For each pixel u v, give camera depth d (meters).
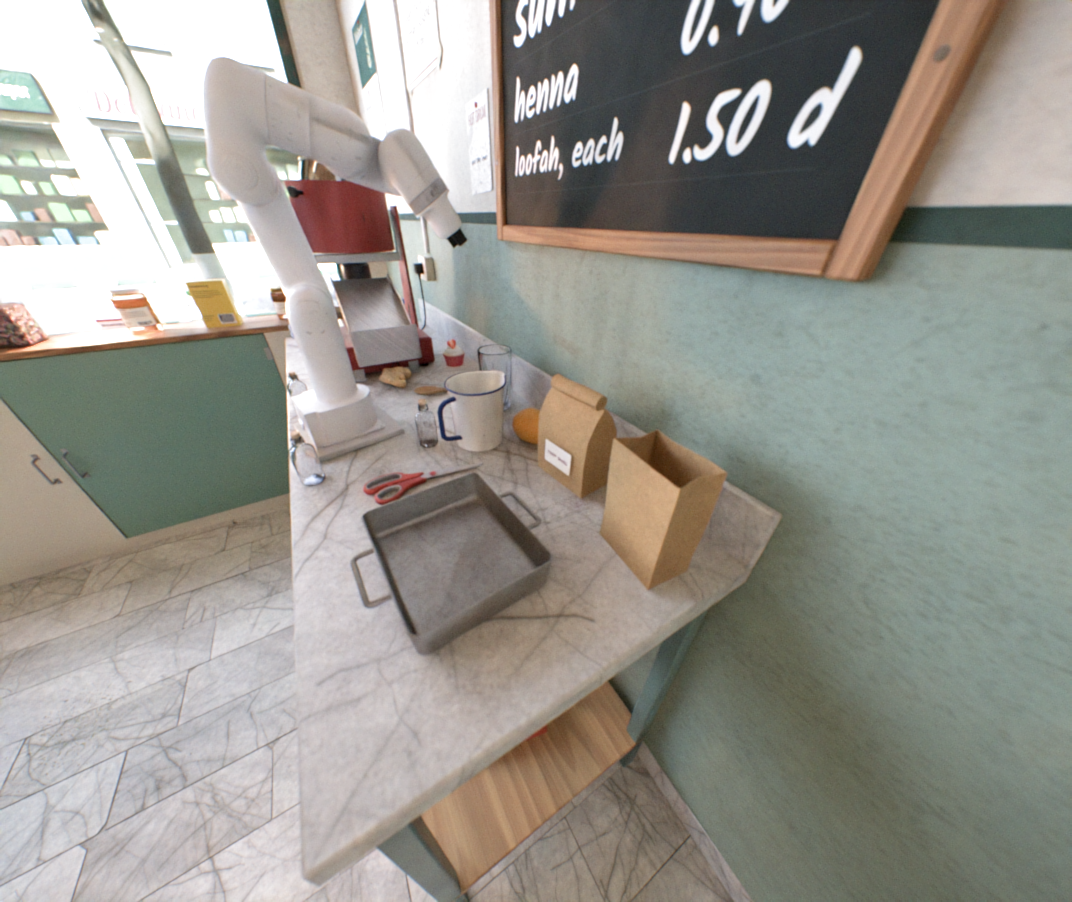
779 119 0.329
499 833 0.715
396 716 0.340
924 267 0.286
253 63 8.204
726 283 0.424
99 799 0.879
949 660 0.341
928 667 0.356
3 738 0.979
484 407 0.665
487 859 0.686
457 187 0.971
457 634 0.395
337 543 0.519
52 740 0.976
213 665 1.143
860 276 0.305
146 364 1.259
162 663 1.147
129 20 7.188
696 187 0.410
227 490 1.592
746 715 0.586
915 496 0.329
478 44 0.714
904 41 0.256
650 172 0.454
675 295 0.487
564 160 0.579
